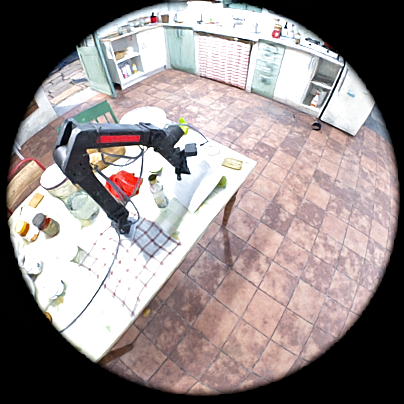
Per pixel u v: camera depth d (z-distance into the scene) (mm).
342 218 1546
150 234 678
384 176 1843
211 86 2946
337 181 1790
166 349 1035
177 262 621
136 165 879
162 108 2554
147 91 2881
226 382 916
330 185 1760
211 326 1115
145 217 718
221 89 2883
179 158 640
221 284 1266
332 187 1745
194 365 983
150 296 559
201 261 1359
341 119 2168
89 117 1043
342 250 1379
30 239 628
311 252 1382
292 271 1305
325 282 1247
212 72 2941
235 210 1605
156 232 682
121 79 2797
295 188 1739
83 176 381
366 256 1334
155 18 2735
